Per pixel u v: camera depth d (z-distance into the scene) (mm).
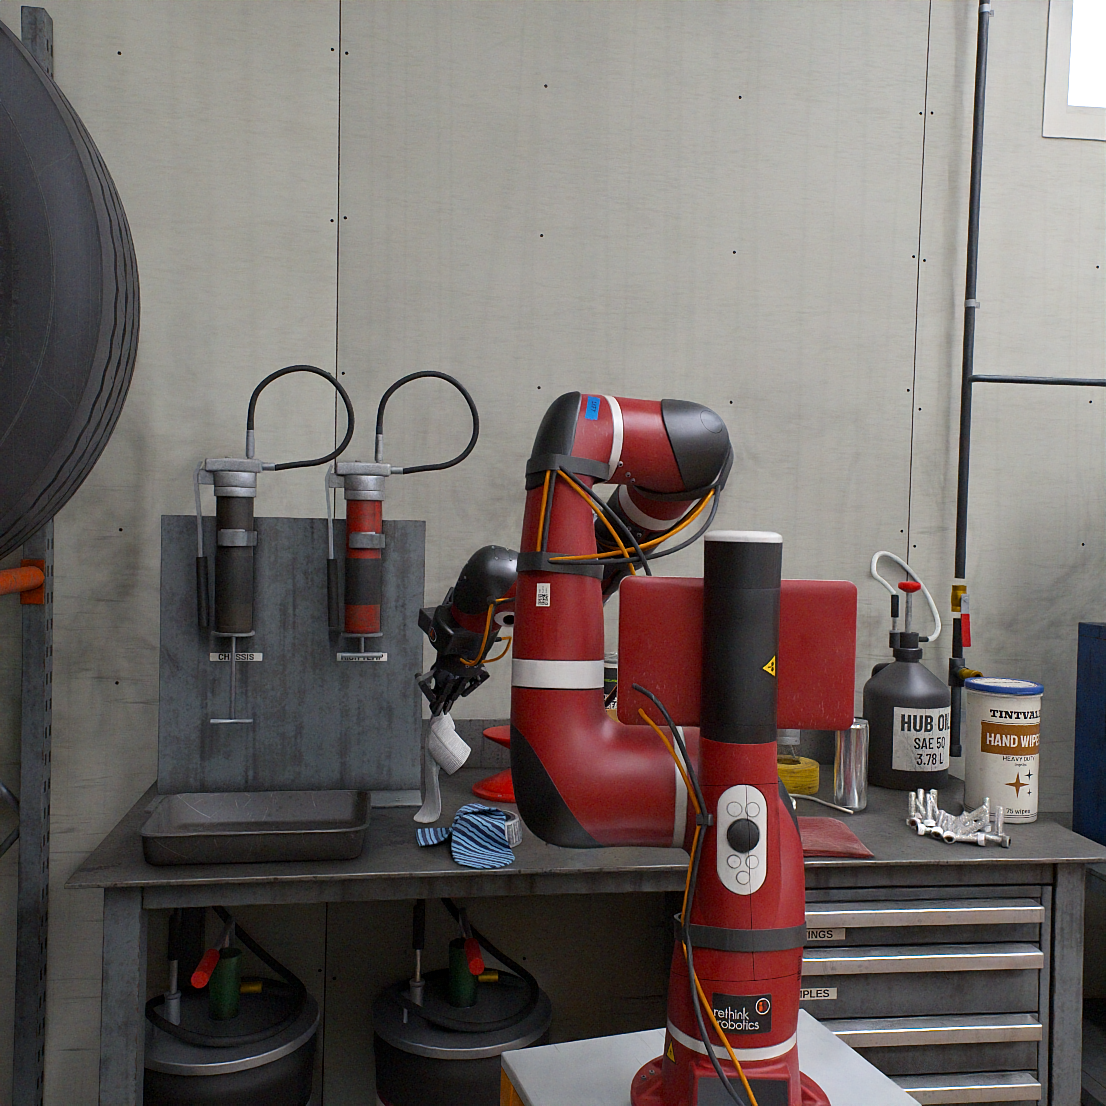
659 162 2241
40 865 2023
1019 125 2353
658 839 1190
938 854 1699
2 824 2096
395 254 2168
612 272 2234
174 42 2095
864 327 2318
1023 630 2395
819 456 2313
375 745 1976
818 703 1166
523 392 2215
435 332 2185
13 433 1566
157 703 2130
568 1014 2273
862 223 2309
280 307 2139
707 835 1128
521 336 2211
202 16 2101
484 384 2203
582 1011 2277
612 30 2217
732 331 2276
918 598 2357
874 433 2329
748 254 2275
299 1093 1800
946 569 2364
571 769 1176
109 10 2076
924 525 2353
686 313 2260
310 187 2140
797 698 1166
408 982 1943
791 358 2297
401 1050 1784
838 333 2310
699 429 1265
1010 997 1749
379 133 2156
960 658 2317
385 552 1967
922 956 1690
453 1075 1752
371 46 2148
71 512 2095
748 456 2290
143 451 2110
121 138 2086
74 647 2104
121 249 1671
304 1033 1792
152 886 1552
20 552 2084
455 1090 1756
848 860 1655
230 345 2128
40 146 1564
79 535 2098
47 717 2035
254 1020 1822
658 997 2300
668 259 2250
